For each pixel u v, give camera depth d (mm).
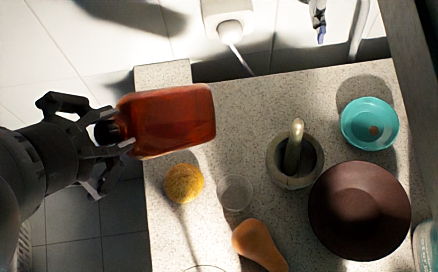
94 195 581
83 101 613
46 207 1904
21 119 1239
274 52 1080
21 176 455
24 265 1743
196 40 986
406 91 420
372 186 946
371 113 995
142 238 1859
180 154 989
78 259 1845
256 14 924
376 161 972
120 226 1874
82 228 1877
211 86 1028
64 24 871
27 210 470
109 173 598
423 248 856
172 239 942
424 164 404
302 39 1041
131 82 1125
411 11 388
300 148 884
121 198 1904
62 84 1088
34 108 1188
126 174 1860
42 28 873
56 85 1089
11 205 401
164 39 965
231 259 928
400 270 913
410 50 400
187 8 875
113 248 1852
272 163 876
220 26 858
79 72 1046
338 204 949
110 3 830
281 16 943
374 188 945
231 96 1020
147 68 1044
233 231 904
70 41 926
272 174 872
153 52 1008
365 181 947
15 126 1277
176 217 954
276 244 933
